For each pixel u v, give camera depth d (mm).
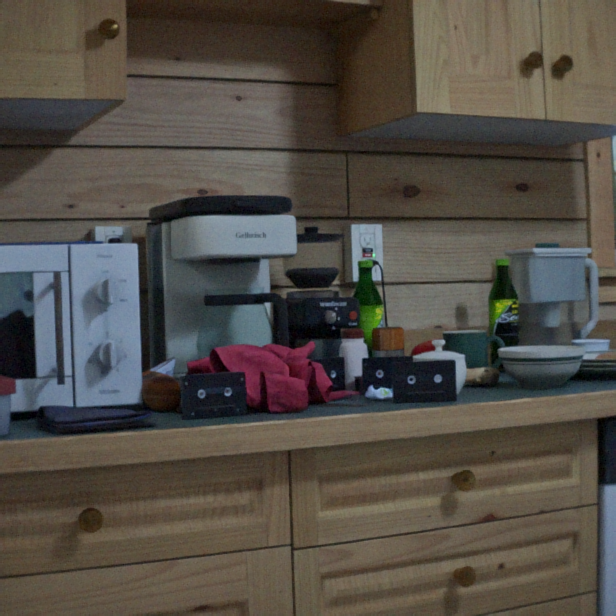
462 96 2006
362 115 2155
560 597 1788
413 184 2333
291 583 1586
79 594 1457
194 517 1532
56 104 1749
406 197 2326
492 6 2038
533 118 2073
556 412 1730
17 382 1602
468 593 1713
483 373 1930
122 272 1668
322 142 2245
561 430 1784
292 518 1587
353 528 1627
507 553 1749
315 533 1601
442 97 1988
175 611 1515
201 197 1806
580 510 1803
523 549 1763
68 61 1707
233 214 1825
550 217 2482
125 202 2077
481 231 2404
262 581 1567
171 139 2113
